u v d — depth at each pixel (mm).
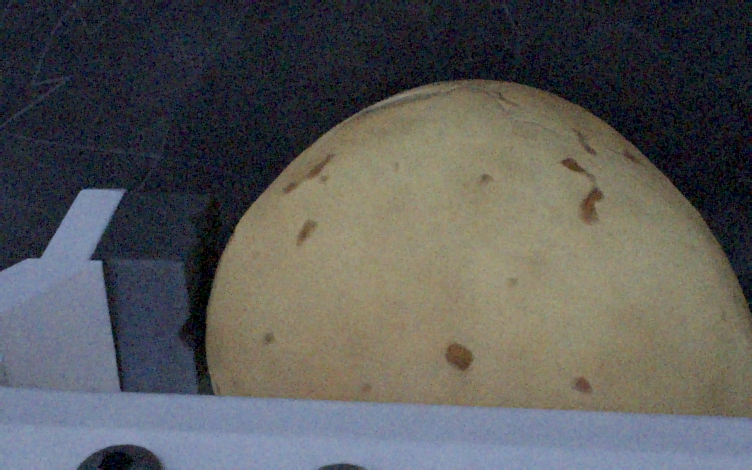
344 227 119
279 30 152
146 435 90
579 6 148
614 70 151
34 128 160
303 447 89
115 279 129
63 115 159
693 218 123
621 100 152
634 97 152
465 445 89
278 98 156
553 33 150
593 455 87
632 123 154
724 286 119
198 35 153
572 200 115
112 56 155
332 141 130
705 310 115
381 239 117
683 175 156
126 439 90
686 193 157
